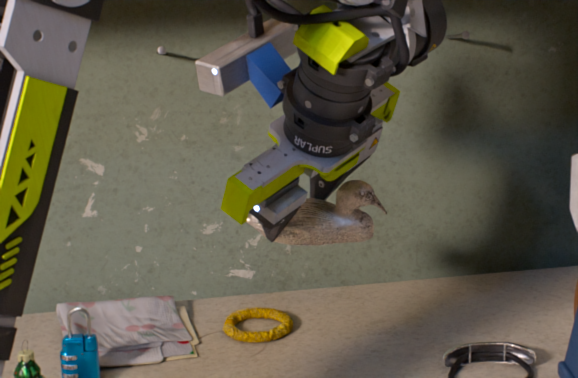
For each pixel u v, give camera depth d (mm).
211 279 1331
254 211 1023
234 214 991
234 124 1290
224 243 1323
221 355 1183
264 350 1193
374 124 1004
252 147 1300
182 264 1320
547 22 1326
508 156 1359
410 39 988
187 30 1254
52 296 1302
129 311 1241
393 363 1164
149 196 1293
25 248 757
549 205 1385
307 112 990
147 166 1284
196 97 1275
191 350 1187
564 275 1360
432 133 1335
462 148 1346
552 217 1389
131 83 1258
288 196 1025
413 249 1367
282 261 1341
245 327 1242
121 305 1244
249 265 1335
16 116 736
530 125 1354
